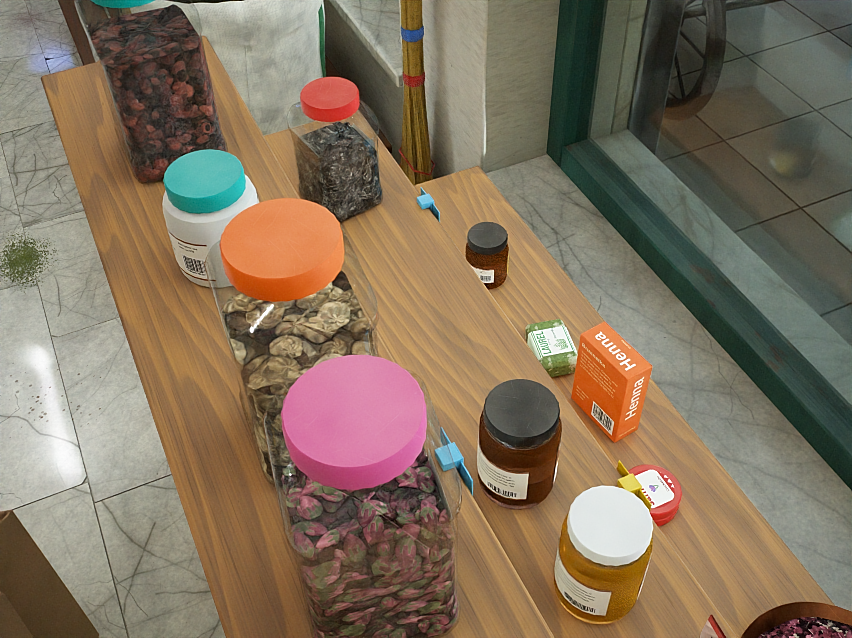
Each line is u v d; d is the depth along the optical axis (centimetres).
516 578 72.0
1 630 124.5
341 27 227.8
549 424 88.8
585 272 150.8
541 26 151.9
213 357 87.7
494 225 140.1
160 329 90.2
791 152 243.9
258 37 178.5
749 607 107.9
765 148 245.3
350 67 231.8
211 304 92.3
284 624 69.9
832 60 272.0
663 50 170.5
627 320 143.6
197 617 161.9
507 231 151.8
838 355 138.0
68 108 115.3
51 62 281.2
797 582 109.9
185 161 89.8
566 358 129.7
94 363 201.1
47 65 280.8
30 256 224.1
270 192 103.6
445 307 116.1
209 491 77.8
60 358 202.3
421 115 173.3
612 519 81.8
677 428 125.0
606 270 151.0
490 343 111.9
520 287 143.3
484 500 97.5
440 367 109.6
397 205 129.2
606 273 150.5
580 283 149.2
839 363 137.0
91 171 106.8
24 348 204.5
